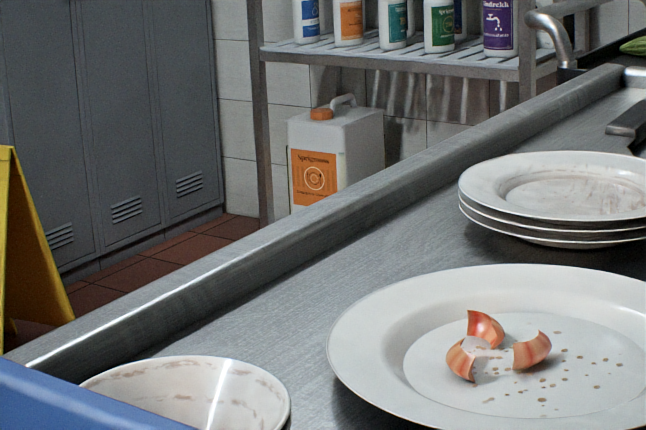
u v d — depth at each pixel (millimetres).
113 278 3056
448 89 2975
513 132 924
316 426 476
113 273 3095
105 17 2962
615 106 1068
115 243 3145
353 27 2718
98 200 3057
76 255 3013
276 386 440
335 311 600
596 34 2671
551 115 995
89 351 525
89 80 2951
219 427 451
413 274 649
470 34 2882
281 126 3354
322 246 692
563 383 492
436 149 844
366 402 496
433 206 775
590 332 545
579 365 509
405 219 749
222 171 3554
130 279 3044
